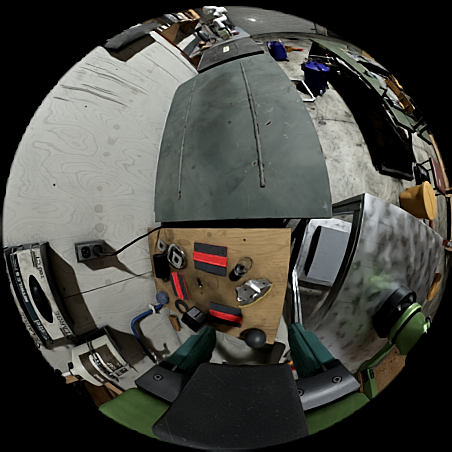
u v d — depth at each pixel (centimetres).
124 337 26.2
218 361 55.6
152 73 23.7
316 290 93.7
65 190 14.4
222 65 24.8
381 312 11.2
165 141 37.9
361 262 17.3
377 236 15.2
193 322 30.2
